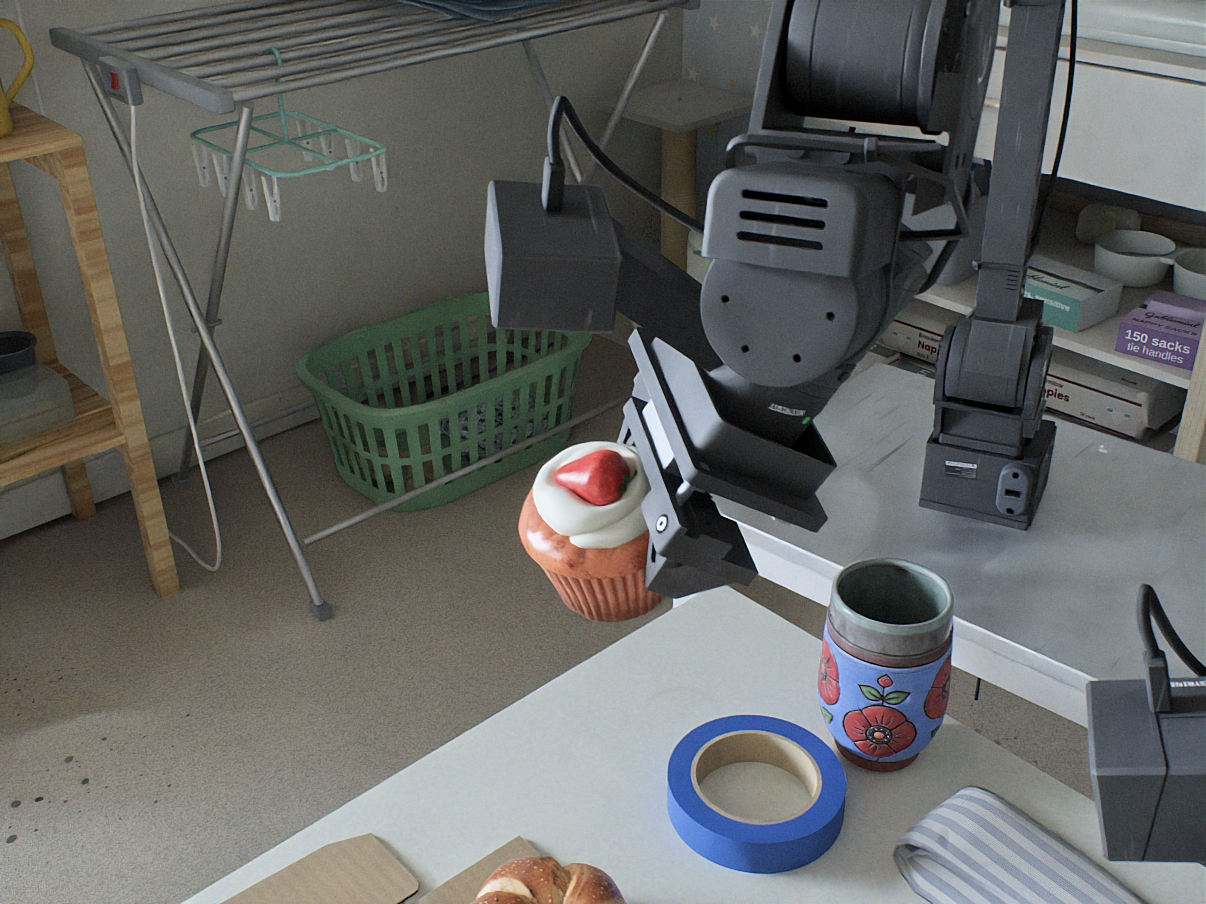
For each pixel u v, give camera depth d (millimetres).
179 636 2201
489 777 867
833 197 429
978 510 1168
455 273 2991
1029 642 1020
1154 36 1851
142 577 2352
